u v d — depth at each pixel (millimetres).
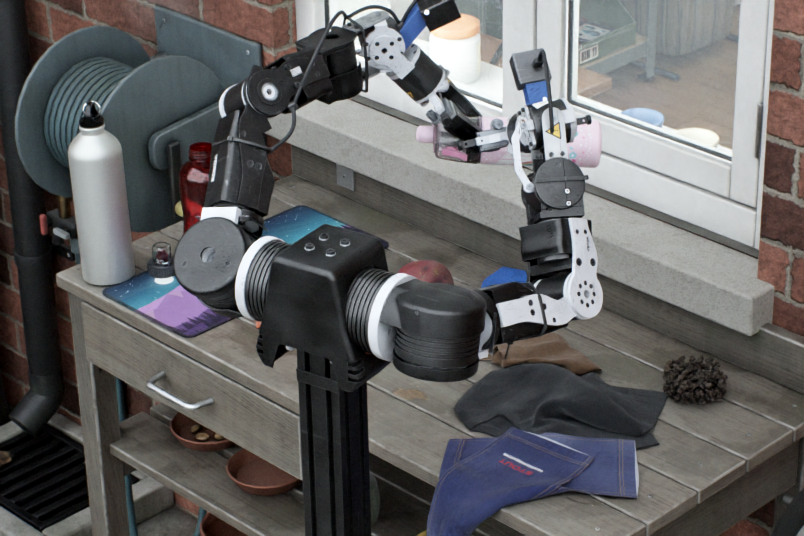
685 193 3164
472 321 2515
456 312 2501
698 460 2881
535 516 2771
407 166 3429
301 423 2700
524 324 2616
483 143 2820
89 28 3686
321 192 3617
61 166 3737
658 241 3157
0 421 4594
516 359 3069
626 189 3246
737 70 3022
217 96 3673
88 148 3244
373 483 3256
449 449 2909
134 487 4312
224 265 2650
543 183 2683
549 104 2684
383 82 3557
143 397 4318
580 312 2670
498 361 3103
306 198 3598
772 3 2933
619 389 3036
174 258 2683
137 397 4334
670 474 2852
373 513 3260
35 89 3644
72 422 4532
